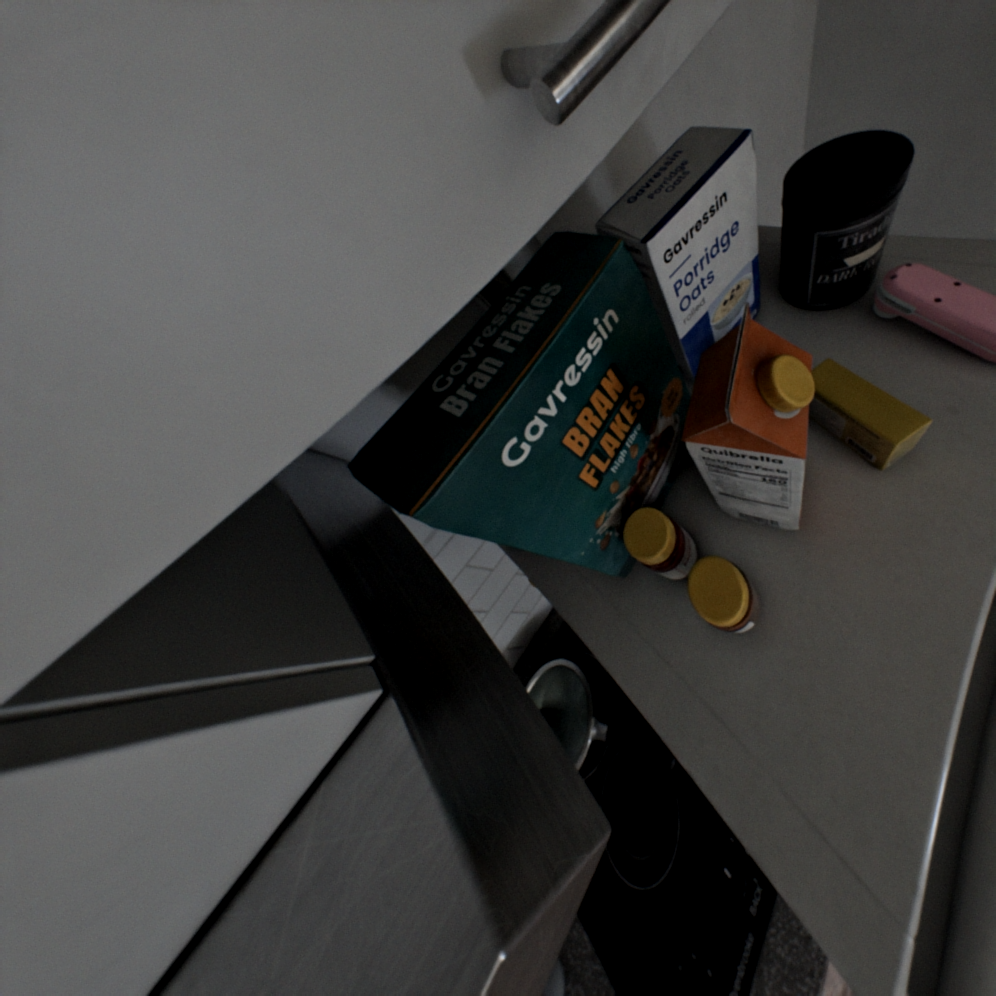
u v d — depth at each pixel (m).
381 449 0.190
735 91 0.784
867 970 0.241
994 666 0.287
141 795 0.153
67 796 0.139
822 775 0.274
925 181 1.024
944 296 0.368
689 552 0.324
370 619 0.249
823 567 0.325
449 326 0.499
